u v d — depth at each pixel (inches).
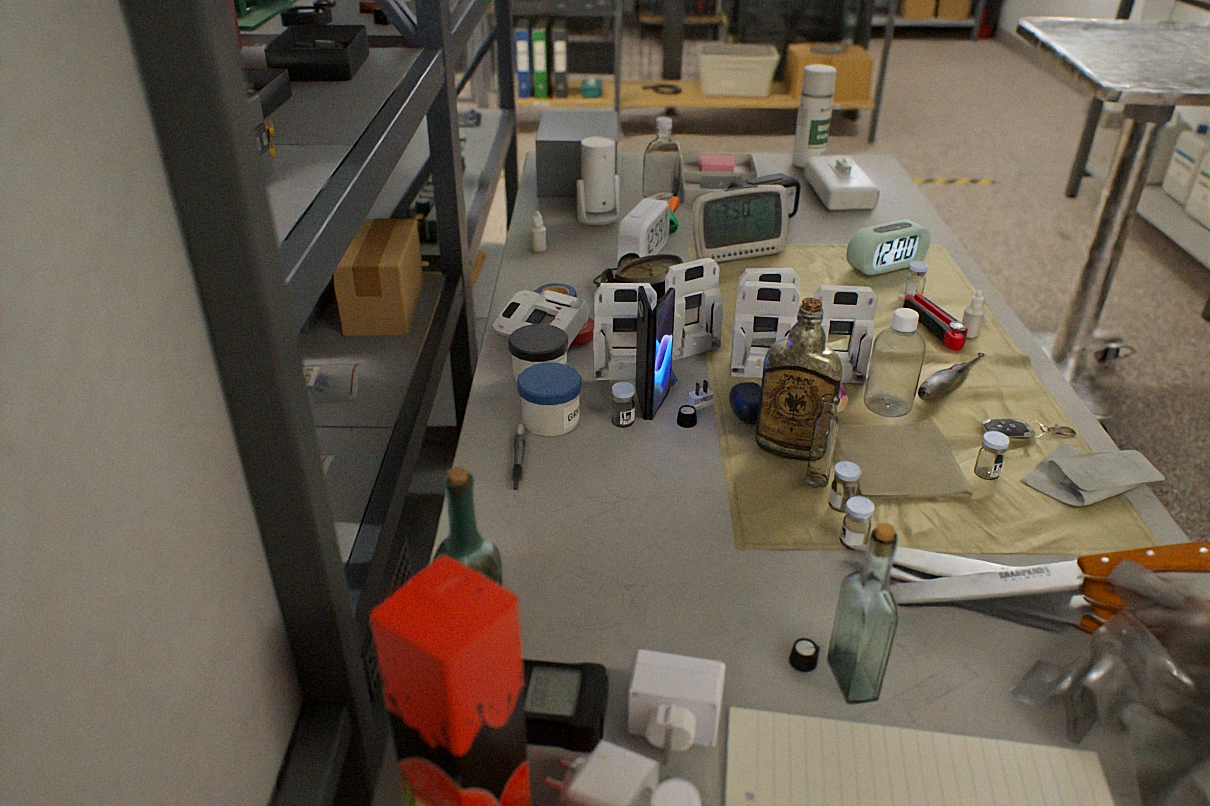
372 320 66.31
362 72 59.99
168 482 20.06
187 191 19.95
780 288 46.68
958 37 258.92
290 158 45.92
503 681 23.92
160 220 19.59
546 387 43.58
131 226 18.40
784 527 39.11
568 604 35.36
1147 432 98.76
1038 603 34.39
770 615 34.96
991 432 41.60
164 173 19.74
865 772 29.11
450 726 22.68
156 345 19.47
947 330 51.91
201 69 18.55
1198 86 77.02
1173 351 113.22
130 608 18.50
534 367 45.08
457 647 21.71
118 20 17.84
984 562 35.89
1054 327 118.12
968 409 46.72
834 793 28.49
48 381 15.72
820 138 74.73
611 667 32.83
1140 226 146.05
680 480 41.79
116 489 17.93
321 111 52.66
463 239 75.58
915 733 30.34
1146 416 101.31
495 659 23.20
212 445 22.28
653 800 22.69
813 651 32.58
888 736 30.23
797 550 37.98
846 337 52.81
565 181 70.11
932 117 194.59
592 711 29.73
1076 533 38.92
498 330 52.41
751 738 30.13
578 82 187.50
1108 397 104.46
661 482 41.66
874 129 177.88
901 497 40.76
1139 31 94.87
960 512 40.01
